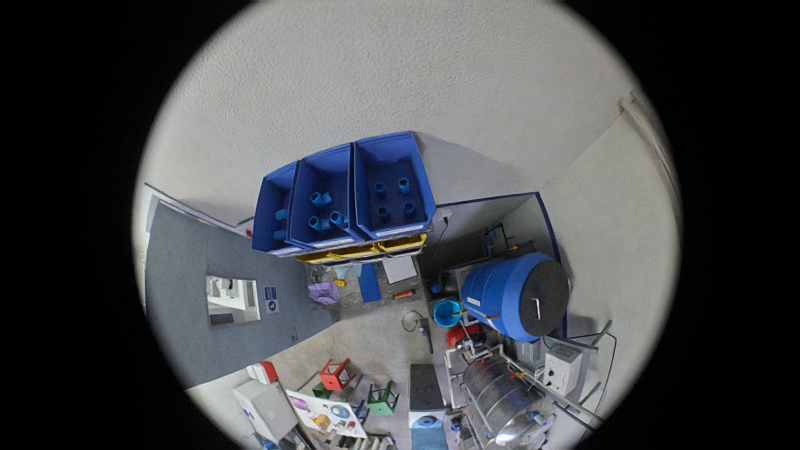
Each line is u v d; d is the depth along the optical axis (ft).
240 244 2.039
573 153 1.492
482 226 5.490
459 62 0.594
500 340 5.298
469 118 1.102
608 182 1.050
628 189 0.669
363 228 0.995
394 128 1.142
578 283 1.895
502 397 1.927
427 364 5.219
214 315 4.948
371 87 0.737
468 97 0.884
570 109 0.743
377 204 1.412
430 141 1.359
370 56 0.516
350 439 2.679
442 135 1.296
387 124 1.087
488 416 1.668
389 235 1.294
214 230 1.376
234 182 0.973
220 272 1.378
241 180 1.010
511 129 1.209
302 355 5.122
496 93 0.817
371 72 0.627
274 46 0.220
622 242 0.879
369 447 2.535
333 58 0.462
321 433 1.710
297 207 1.049
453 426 3.278
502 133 1.277
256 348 1.536
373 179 1.492
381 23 0.317
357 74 0.618
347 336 5.630
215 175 0.731
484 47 0.453
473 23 0.299
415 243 1.800
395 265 3.845
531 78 0.592
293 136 0.899
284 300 3.058
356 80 0.658
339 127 0.993
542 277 1.895
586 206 1.657
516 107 0.925
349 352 5.379
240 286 3.497
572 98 0.604
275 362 4.723
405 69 0.645
